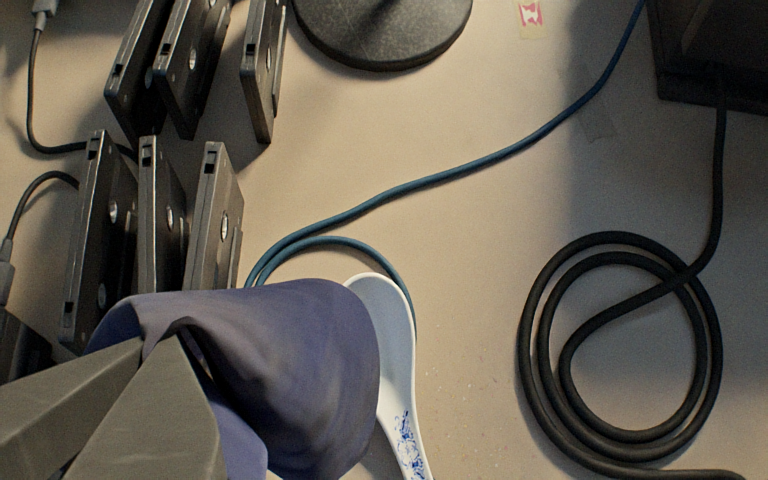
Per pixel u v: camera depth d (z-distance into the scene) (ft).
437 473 1.102
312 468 0.654
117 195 1.141
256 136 1.279
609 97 1.352
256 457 0.496
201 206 1.027
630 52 1.393
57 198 1.262
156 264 1.002
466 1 1.392
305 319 0.657
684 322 1.192
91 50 1.382
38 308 1.185
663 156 1.308
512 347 1.175
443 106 1.337
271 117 1.287
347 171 1.286
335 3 1.371
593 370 1.162
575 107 1.326
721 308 1.201
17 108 1.333
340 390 0.674
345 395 0.689
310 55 1.375
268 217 1.252
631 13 1.430
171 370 0.376
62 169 1.283
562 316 1.195
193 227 1.015
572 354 1.152
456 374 1.158
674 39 1.245
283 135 1.311
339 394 0.671
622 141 1.318
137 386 0.350
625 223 1.257
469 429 1.127
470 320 1.191
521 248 1.238
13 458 0.279
